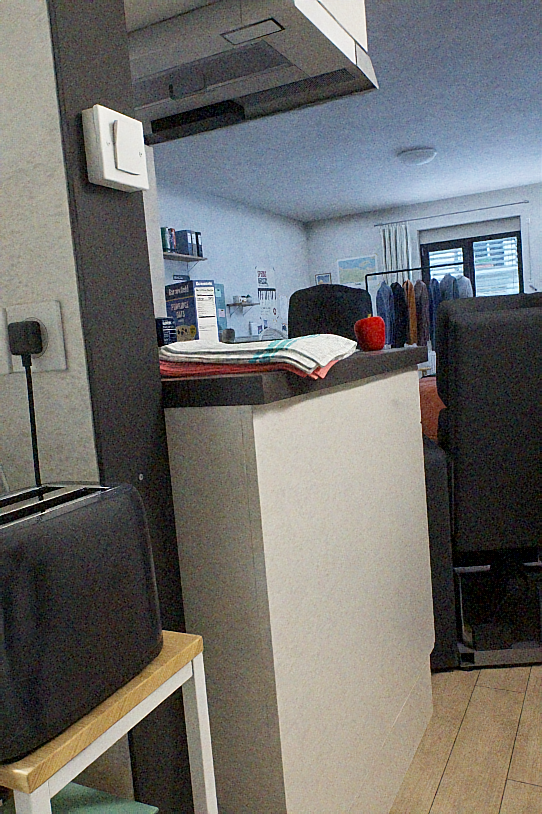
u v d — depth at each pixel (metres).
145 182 0.861
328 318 2.582
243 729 0.940
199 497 0.926
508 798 1.337
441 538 1.795
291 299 2.518
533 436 1.750
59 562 0.580
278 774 0.923
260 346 0.965
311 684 1.010
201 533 0.932
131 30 1.183
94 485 0.709
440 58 4.150
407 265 8.860
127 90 0.877
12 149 0.815
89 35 0.815
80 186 0.793
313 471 1.043
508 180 7.899
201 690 0.753
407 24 3.651
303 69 1.301
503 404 1.722
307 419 1.029
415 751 1.500
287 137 5.505
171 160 5.892
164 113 1.479
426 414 3.924
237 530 0.905
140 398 0.881
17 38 0.791
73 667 0.587
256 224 8.235
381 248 8.899
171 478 0.944
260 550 0.893
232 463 0.896
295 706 0.959
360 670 1.202
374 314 9.291
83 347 0.803
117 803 0.748
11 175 0.820
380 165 6.684
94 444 0.814
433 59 4.157
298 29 1.131
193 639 0.747
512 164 7.111
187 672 0.734
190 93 1.304
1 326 0.846
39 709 0.555
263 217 8.409
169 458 0.941
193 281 1.716
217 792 0.974
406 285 7.495
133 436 0.865
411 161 6.291
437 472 1.778
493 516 1.829
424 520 1.636
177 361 1.007
